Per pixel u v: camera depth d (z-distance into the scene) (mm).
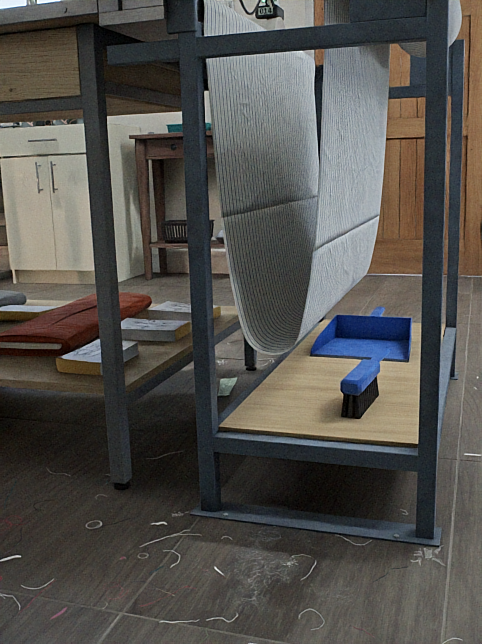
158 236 4171
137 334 1746
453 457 1484
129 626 964
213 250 4162
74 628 963
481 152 3606
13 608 1011
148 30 1177
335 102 1182
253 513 1264
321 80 1981
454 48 1838
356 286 3588
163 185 4127
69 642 934
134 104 1485
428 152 1027
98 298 1305
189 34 1099
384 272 3894
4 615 995
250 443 1221
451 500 1295
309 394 1425
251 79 1354
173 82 1615
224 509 1283
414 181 3749
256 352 2173
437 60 997
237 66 1278
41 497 1361
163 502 1326
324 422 1267
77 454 1565
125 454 1372
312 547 1152
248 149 1328
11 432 1710
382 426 1238
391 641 916
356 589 1033
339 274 1442
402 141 3724
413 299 3203
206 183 1166
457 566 1082
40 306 2076
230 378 2079
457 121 1874
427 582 1043
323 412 1319
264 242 1396
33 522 1263
